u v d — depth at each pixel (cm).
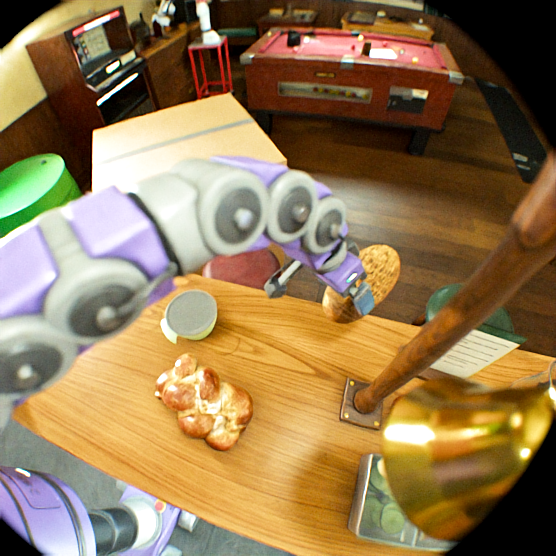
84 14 232.4
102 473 147.1
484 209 229.3
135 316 23.4
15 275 17.8
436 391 20.3
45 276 17.6
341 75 238.9
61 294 17.7
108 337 22.9
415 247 213.1
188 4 315.0
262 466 54.5
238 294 77.3
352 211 240.0
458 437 15.1
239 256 125.0
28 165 168.7
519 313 174.3
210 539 126.9
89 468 148.9
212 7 430.4
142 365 68.6
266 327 71.2
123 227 19.8
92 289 18.8
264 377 64.4
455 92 359.6
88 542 48.9
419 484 16.9
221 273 120.8
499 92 364.3
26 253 18.8
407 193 247.1
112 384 66.5
